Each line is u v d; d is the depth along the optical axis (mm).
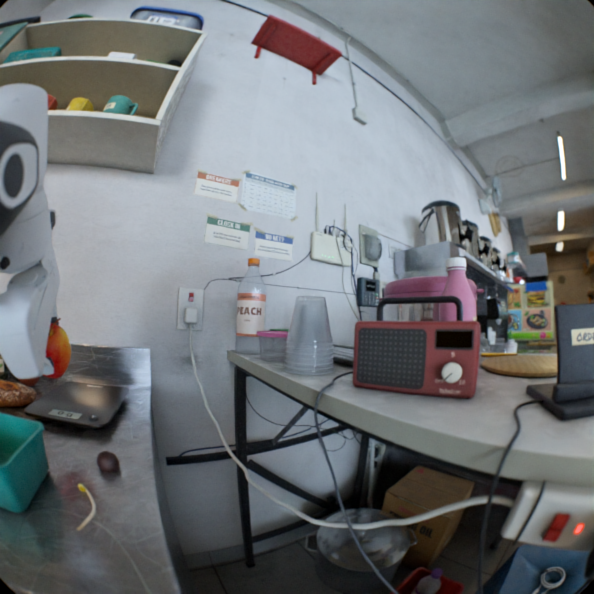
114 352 497
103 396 360
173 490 547
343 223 999
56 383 373
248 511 599
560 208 2783
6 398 183
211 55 696
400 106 1517
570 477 61
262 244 790
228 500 637
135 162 528
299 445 809
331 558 427
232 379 704
